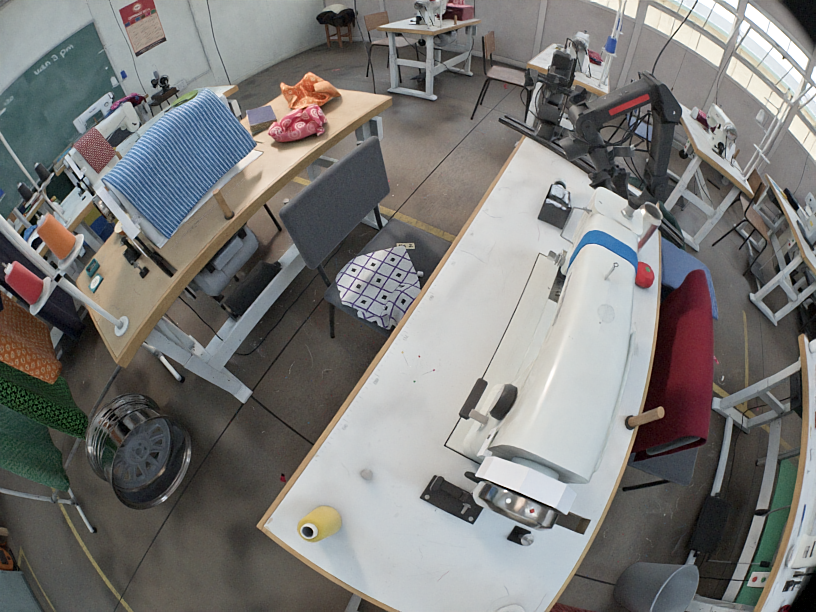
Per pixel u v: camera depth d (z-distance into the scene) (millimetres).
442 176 1924
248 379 1343
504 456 327
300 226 772
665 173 584
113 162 1176
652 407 575
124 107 1026
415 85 2724
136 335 633
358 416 531
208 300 1563
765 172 1602
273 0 2752
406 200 1822
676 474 616
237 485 1107
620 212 393
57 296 747
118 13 1249
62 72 1163
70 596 539
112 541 873
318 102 1065
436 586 375
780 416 637
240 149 827
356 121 1011
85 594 605
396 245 1080
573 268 392
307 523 356
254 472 1138
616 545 850
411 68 3028
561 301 382
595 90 1293
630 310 318
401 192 1860
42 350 678
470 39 2457
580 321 312
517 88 2734
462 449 493
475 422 508
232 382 1202
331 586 894
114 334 634
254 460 1164
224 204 746
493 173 1933
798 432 719
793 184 1246
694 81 1688
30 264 628
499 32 2862
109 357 1416
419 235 1097
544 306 614
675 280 714
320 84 1013
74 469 1048
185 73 2585
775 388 977
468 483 464
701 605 322
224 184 879
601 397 267
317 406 1277
